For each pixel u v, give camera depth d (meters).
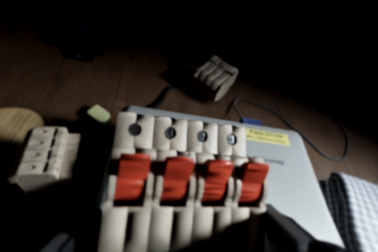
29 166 0.282
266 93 0.606
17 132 0.378
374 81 1.064
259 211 0.103
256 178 0.100
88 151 0.369
